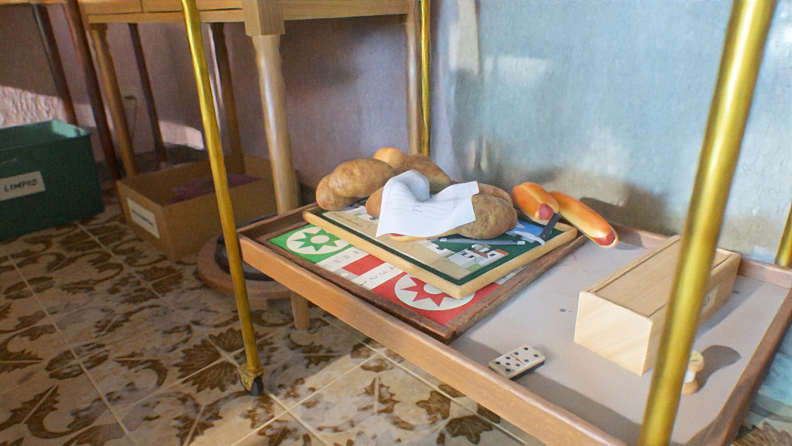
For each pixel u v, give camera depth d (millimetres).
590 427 389
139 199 1369
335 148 1446
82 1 1316
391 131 1260
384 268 655
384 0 953
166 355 962
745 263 625
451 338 522
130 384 890
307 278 625
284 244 732
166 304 1130
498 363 479
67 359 961
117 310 1114
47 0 1367
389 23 1156
